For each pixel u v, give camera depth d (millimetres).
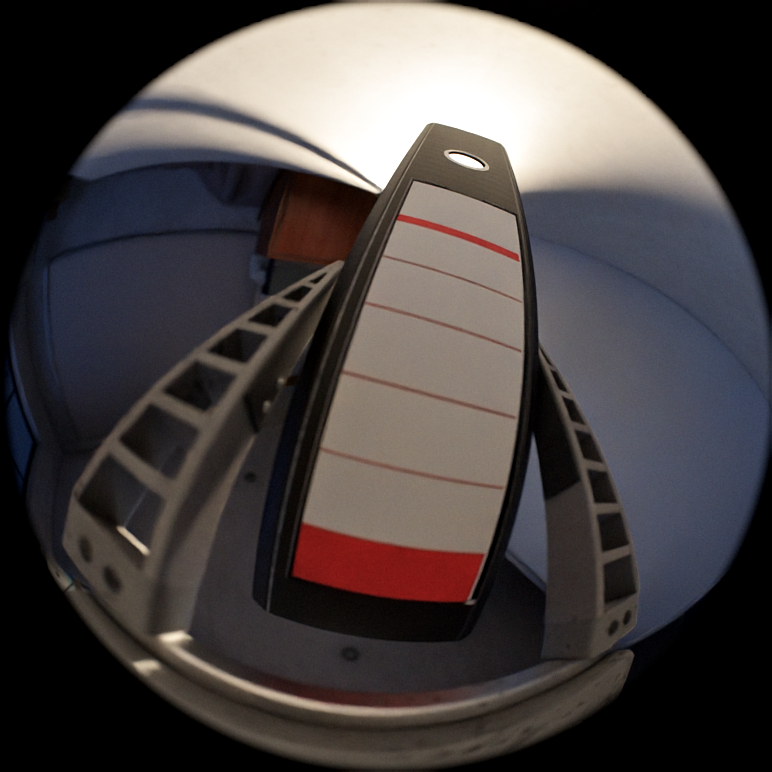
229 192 826
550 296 597
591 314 509
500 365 72
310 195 861
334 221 1003
